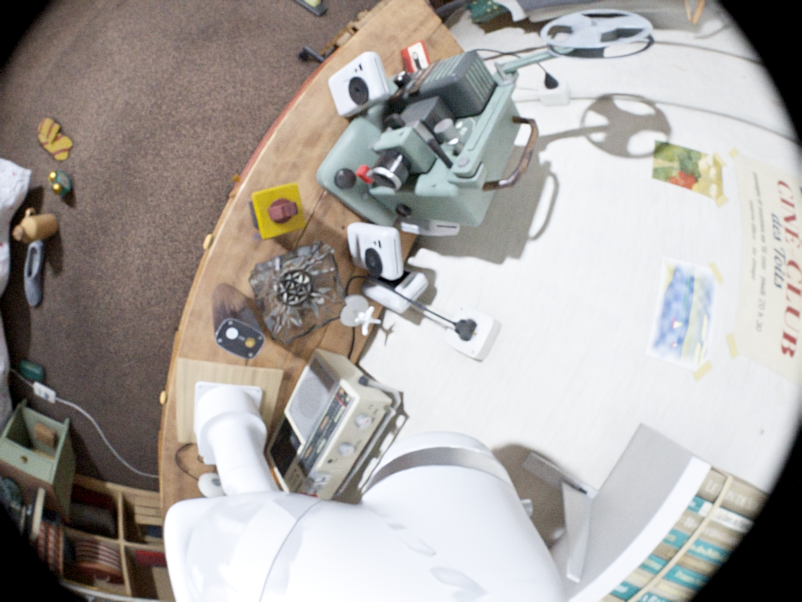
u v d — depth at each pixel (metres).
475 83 0.281
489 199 0.336
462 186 0.288
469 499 0.063
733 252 0.135
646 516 0.060
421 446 0.109
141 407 0.822
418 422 0.439
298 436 0.438
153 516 0.739
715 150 0.151
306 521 0.053
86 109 0.388
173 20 0.448
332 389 0.422
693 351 0.168
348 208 0.474
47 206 0.393
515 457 0.301
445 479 0.077
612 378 0.250
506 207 0.467
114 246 0.654
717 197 0.158
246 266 0.392
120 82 0.444
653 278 0.241
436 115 0.295
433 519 0.055
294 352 0.488
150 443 0.860
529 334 0.363
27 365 0.354
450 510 0.058
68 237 0.499
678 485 0.051
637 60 0.268
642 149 0.275
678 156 0.216
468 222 0.340
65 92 0.275
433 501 0.064
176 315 0.888
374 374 0.556
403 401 0.480
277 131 0.354
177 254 0.839
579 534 0.120
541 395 0.315
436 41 0.458
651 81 0.247
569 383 0.293
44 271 0.434
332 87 0.365
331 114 0.395
